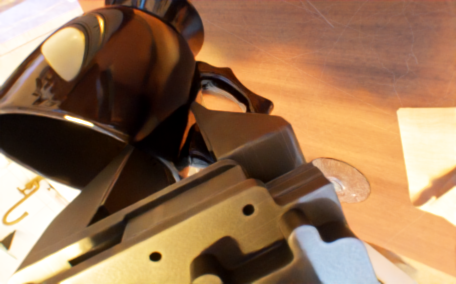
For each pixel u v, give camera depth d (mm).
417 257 323
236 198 54
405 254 331
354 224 349
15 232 1533
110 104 111
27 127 158
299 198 56
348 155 281
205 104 361
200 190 64
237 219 55
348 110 247
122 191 92
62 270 66
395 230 314
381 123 237
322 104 259
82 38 124
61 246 66
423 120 212
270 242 58
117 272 55
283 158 73
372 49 203
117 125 109
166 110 127
